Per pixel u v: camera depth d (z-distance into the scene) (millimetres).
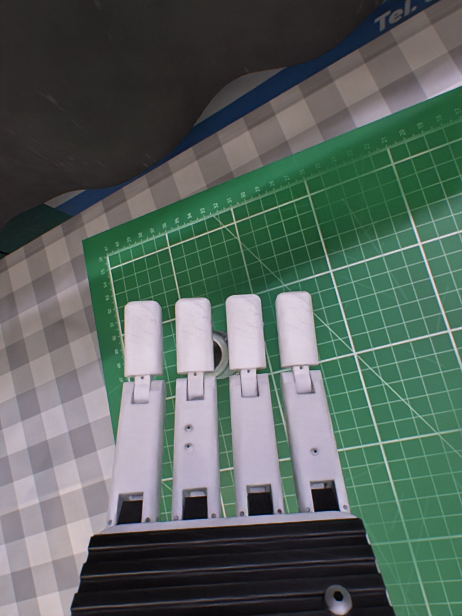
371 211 239
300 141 262
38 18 183
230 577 99
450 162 227
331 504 126
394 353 226
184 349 155
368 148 244
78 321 308
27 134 237
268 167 265
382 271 233
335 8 235
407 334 225
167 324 278
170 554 105
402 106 242
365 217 240
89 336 303
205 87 277
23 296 330
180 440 139
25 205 330
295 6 224
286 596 93
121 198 306
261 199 264
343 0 233
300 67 395
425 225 228
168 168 295
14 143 247
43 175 294
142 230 293
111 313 295
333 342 238
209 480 130
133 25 213
